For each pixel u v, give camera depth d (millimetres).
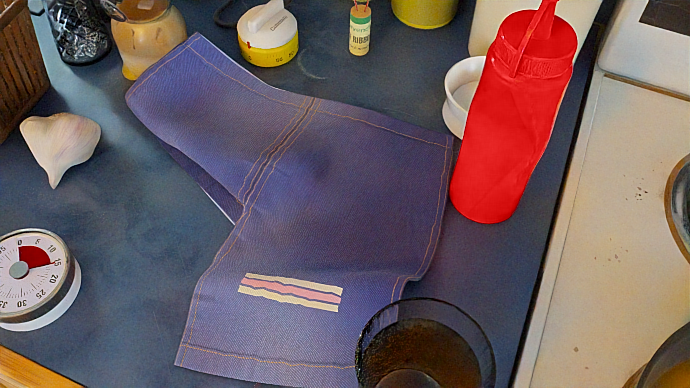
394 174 570
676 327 488
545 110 431
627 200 563
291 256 516
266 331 469
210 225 539
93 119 611
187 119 579
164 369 462
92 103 624
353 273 478
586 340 481
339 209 545
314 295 461
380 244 526
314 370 459
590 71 693
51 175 551
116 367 462
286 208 539
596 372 466
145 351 470
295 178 543
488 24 612
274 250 521
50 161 542
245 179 534
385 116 612
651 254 529
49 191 558
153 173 572
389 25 703
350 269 498
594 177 578
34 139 532
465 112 562
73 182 564
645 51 621
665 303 501
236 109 602
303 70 657
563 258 525
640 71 641
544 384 460
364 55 672
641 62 632
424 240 529
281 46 639
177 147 562
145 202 552
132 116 614
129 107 586
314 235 531
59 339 474
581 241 536
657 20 589
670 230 544
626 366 469
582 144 597
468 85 619
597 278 514
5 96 570
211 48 606
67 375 457
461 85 619
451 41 689
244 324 472
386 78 651
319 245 524
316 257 515
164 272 511
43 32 688
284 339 466
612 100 639
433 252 522
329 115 613
